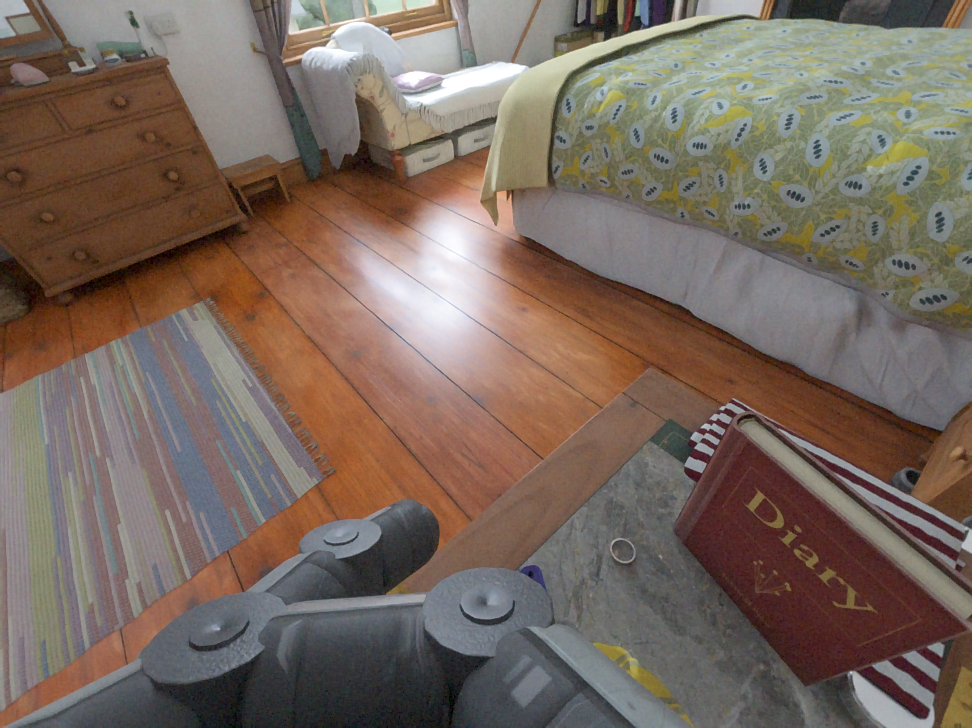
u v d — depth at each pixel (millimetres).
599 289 1846
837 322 1245
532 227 2093
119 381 1714
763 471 236
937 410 1167
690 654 292
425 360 1636
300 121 2798
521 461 1283
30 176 1863
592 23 3810
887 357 1209
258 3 2351
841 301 1225
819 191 1094
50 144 1852
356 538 95
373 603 57
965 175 915
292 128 2836
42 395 1699
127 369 1764
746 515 262
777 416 1306
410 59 3153
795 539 233
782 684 275
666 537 349
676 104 1323
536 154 1746
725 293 1481
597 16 3803
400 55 2928
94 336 1967
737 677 280
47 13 1897
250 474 1336
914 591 182
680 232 1517
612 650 295
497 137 1846
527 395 1463
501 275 1993
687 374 1460
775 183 1149
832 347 1292
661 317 1680
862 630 214
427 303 1893
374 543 93
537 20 3672
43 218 1933
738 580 294
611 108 1450
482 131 3146
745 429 245
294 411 1514
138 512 1276
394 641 51
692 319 1654
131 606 1083
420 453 1338
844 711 262
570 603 322
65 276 2118
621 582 328
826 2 2733
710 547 310
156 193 2192
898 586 188
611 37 3732
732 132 1199
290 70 2705
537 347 1627
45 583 1144
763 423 245
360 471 1312
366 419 1457
